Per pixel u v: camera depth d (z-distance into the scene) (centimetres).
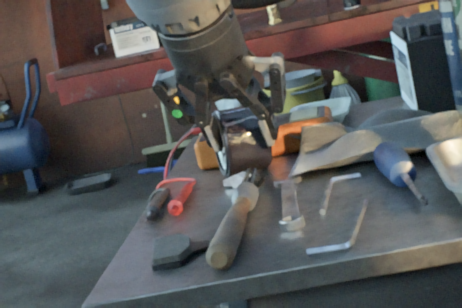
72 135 478.9
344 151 100.0
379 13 231.8
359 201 85.4
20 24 468.9
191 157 120.7
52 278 319.5
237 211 83.7
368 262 71.5
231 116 102.9
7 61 473.5
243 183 91.8
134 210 385.5
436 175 88.2
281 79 94.9
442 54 111.1
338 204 85.9
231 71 95.2
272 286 72.6
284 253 75.9
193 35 89.8
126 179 447.1
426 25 111.0
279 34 235.0
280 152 110.0
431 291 238.2
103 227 370.0
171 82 98.4
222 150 103.6
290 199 88.7
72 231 374.6
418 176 89.2
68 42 259.1
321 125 104.8
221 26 90.3
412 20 117.7
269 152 103.1
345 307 240.1
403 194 84.5
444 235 71.9
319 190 92.0
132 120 474.5
